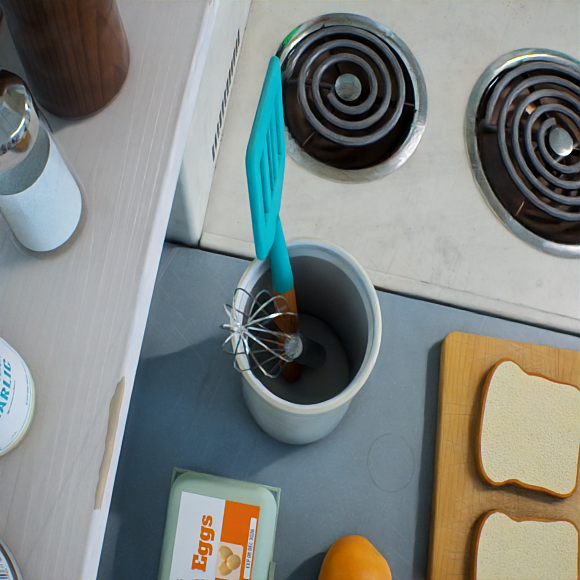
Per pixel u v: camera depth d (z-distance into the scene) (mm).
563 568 618
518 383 668
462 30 832
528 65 806
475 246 750
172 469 662
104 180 323
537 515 645
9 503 279
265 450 672
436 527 638
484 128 790
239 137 772
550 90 797
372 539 653
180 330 702
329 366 689
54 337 300
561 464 647
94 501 281
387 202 759
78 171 324
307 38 797
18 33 279
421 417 689
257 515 586
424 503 665
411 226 752
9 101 237
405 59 810
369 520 658
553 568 618
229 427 677
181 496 587
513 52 824
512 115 832
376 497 665
